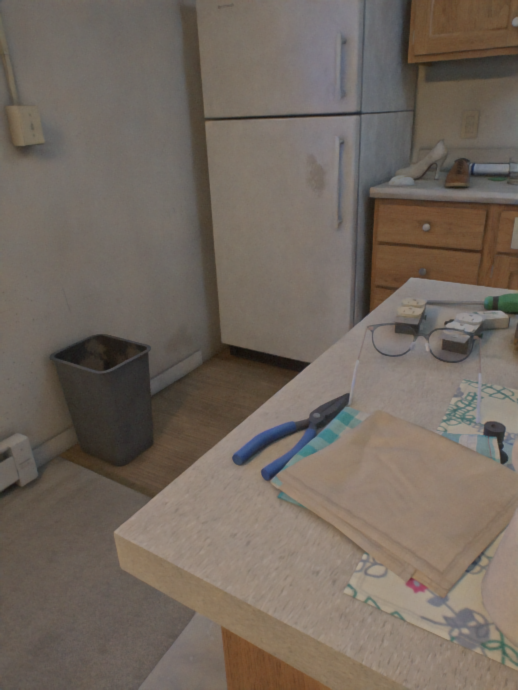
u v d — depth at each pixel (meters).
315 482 0.435
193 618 1.322
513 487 0.423
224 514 0.417
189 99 2.319
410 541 0.372
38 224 1.803
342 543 0.384
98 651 1.289
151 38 2.074
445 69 2.361
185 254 2.489
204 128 2.439
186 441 2.105
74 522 1.706
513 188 1.925
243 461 0.473
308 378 0.623
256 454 0.488
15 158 1.690
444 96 2.402
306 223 2.184
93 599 1.429
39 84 1.713
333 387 0.600
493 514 0.398
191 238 2.505
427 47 2.083
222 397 2.421
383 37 2.003
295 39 1.935
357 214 2.121
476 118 2.360
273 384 2.517
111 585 1.470
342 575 0.358
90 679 1.225
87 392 1.863
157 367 2.468
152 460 1.997
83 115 1.875
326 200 2.099
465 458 0.450
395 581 0.351
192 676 1.182
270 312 2.454
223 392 2.464
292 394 0.589
